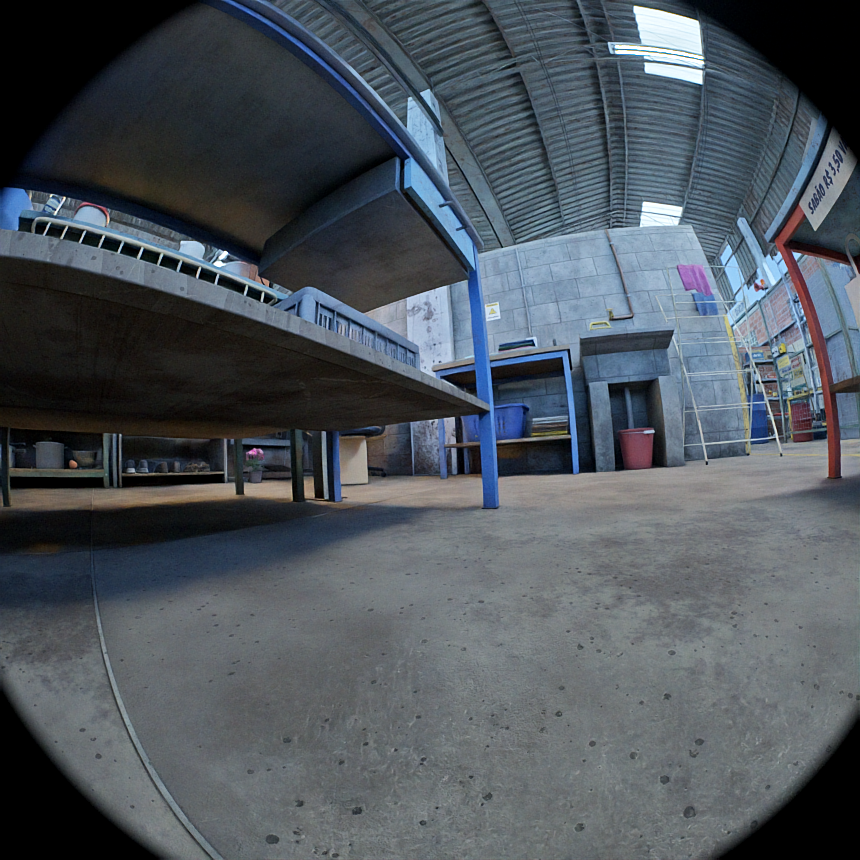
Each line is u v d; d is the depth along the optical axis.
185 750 0.054
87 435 1.248
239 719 0.092
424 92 2.977
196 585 0.255
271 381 0.379
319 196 0.576
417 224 0.565
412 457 2.724
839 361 1.073
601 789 0.052
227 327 0.206
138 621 0.147
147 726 0.054
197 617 0.189
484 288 2.546
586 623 0.196
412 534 0.551
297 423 0.805
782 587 0.127
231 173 0.411
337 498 1.043
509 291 2.441
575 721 0.099
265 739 0.084
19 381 0.114
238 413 0.579
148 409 0.424
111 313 0.125
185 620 0.178
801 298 0.366
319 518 0.724
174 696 0.088
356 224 0.544
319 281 0.750
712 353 1.669
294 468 1.052
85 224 0.254
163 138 0.213
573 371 2.198
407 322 2.808
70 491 0.836
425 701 0.131
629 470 1.580
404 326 2.917
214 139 0.293
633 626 0.174
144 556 0.302
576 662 0.151
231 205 0.513
